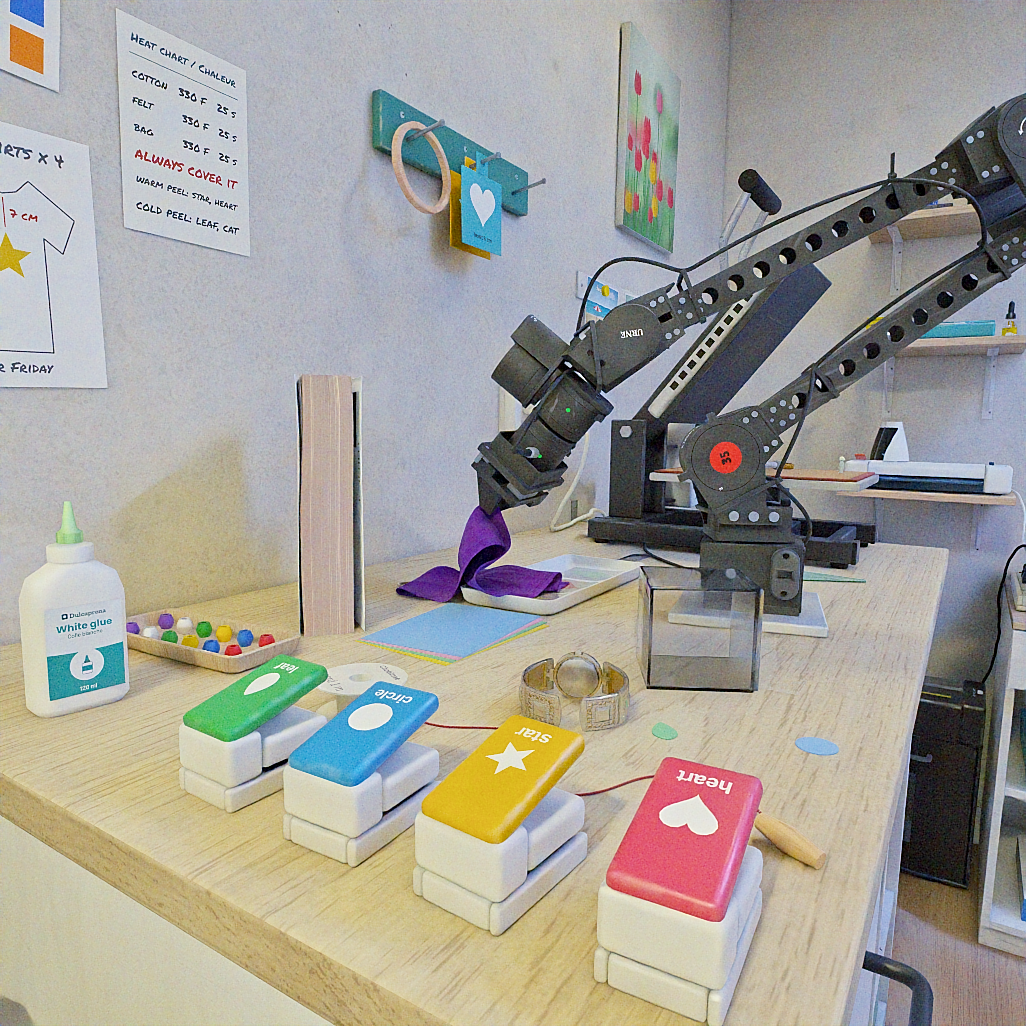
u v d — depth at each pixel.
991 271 0.710
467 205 1.027
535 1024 0.232
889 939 1.267
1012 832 1.854
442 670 0.566
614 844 0.333
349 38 0.885
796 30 1.994
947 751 1.724
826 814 0.361
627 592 0.841
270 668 0.403
